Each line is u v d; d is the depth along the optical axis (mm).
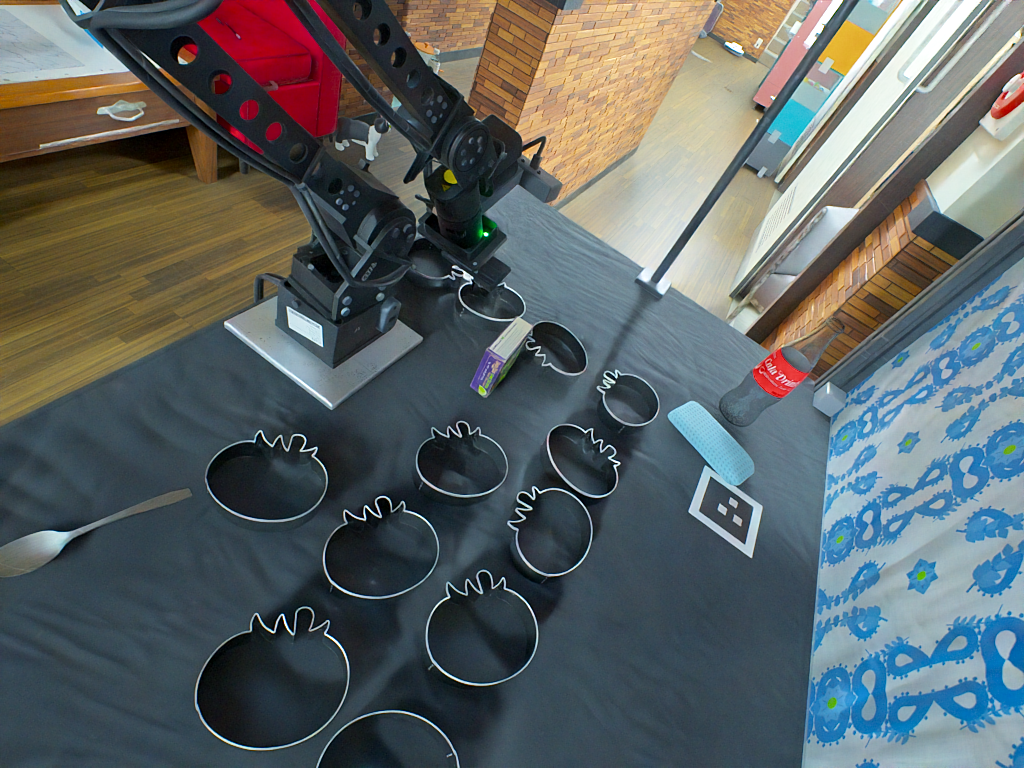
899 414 729
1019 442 511
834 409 900
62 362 1249
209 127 320
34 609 371
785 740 505
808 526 712
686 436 732
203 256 1621
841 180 2284
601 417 697
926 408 682
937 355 739
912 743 414
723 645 548
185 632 393
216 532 445
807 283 1596
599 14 1604
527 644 475
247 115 1763
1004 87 1093
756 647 560
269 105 352
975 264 734
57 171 1634
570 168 2395
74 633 370
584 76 1820
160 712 359
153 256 1552
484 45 1495
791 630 591
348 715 396
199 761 351
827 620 591
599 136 2499
